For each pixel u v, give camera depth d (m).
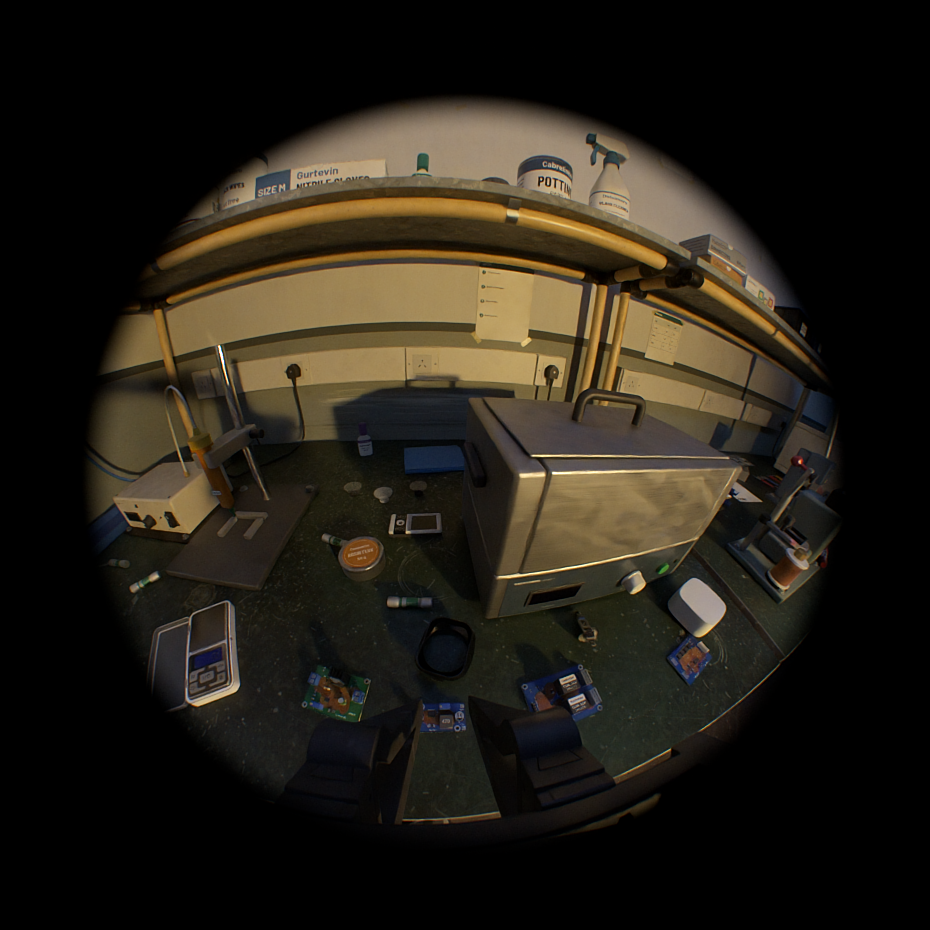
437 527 0.376
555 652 0.222
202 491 0.336
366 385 0.636
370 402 0.663
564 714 0.054
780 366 0.598
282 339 0.531
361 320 0.543
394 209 0.237
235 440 0.296
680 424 0.800
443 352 0.584
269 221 0.209
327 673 0.185
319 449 0.620
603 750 0.133
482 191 0.222
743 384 0.716
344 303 0.514
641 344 0.629
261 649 0.191
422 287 0.519
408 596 0.279
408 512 0.419
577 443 0.184
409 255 0.426
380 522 0.391
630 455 0.173
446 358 0.593
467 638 0.227
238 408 0.307
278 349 0.543
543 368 0.619
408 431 0.724
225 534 0.307
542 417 0.239
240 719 0.126
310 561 0.307
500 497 0.179
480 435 0.242
